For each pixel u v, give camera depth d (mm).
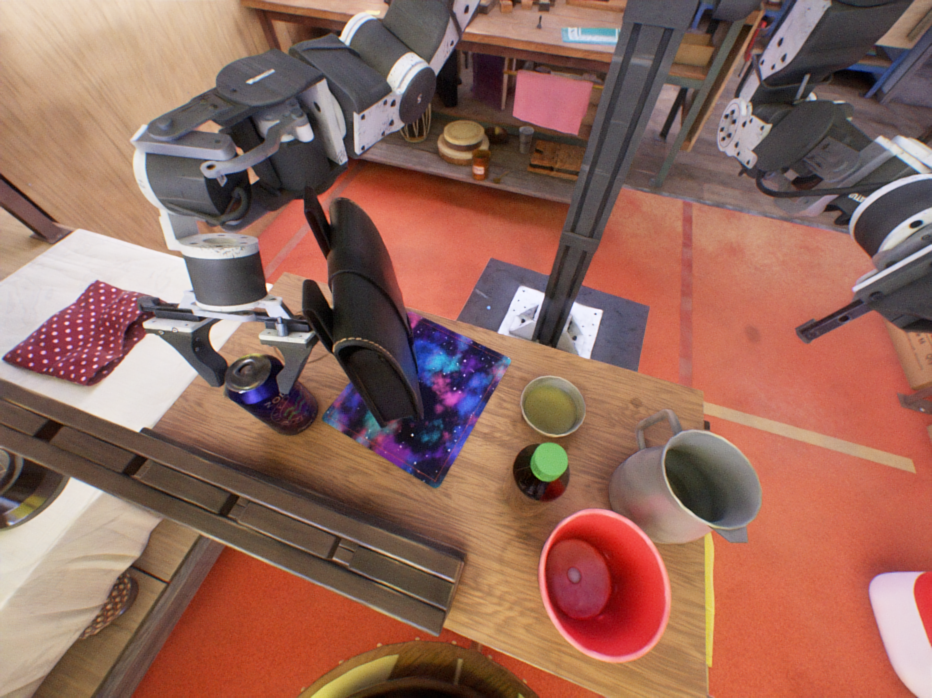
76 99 987
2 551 411
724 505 332
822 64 348
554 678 885
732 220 1833
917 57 2324
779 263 1672
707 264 1661
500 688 446
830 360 1392
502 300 917
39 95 921
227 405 470
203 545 742
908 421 1263
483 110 2042
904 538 1064
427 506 409
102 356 534
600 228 536
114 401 511
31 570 402
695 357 1389
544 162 1625
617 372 506
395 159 1723
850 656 917
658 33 345
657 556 303
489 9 1242
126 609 676
